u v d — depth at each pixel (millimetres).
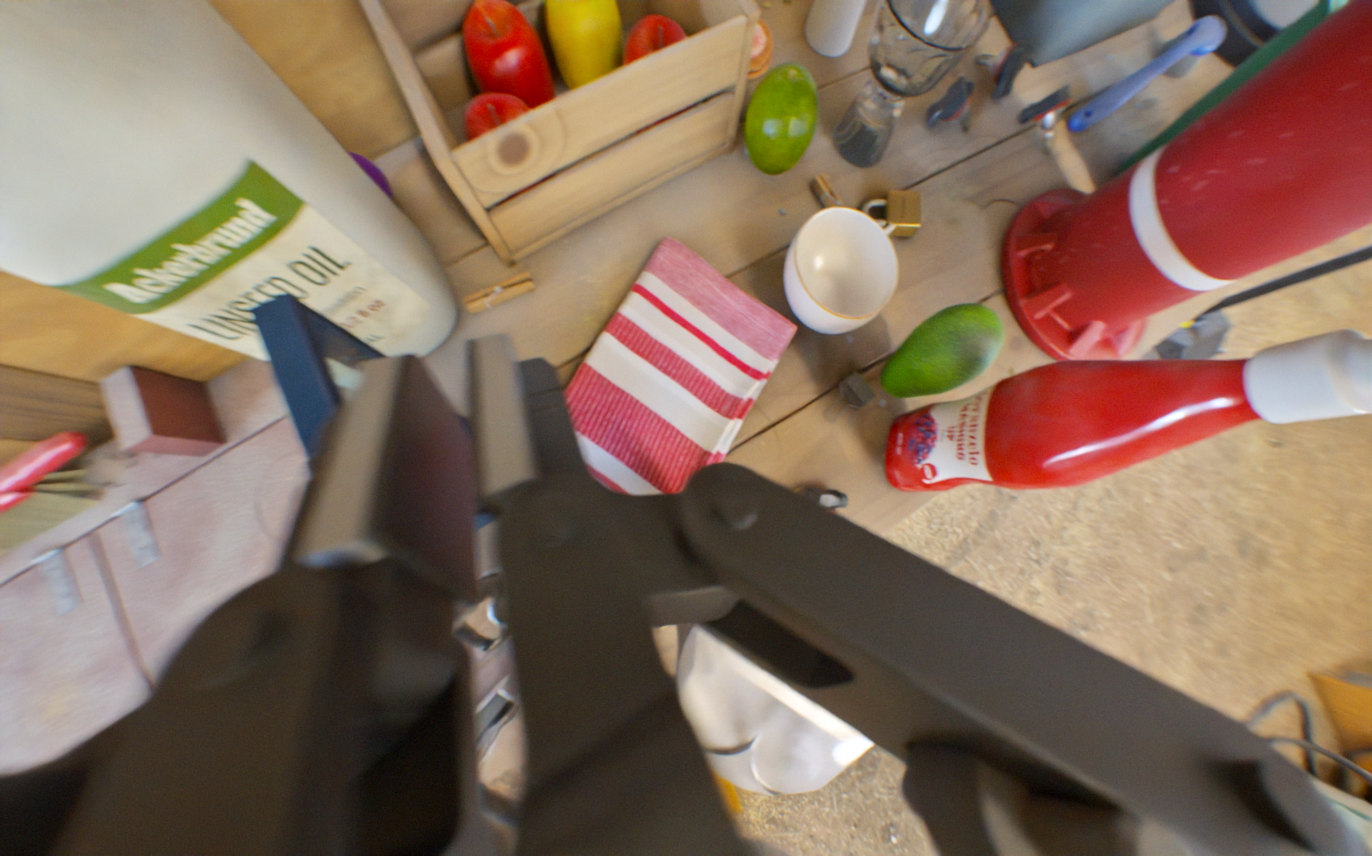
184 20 117
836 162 317
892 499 296
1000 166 328
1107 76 346
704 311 287
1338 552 1335
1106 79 346
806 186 313
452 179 204
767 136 263
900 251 314
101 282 128
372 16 197
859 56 328
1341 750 1271
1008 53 304
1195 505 1306
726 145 300
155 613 360
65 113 98
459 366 284
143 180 114
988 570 1232
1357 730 1213
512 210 245
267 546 373
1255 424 1352
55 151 101
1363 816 1026
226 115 122
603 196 279
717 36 213
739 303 284
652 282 281
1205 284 230
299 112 169
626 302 281
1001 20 340
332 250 175
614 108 220
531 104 260
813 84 246
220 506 373
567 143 224
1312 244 189
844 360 303
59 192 106
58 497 337
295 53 220
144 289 138
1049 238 293
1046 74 341
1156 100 348
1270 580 1303
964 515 1242
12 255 110
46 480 339
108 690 351
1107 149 339
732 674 107
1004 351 313
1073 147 336
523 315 290
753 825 1124
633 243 300
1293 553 1320
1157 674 1244
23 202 103
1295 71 164
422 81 236
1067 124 338
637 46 232
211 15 133
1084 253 269
